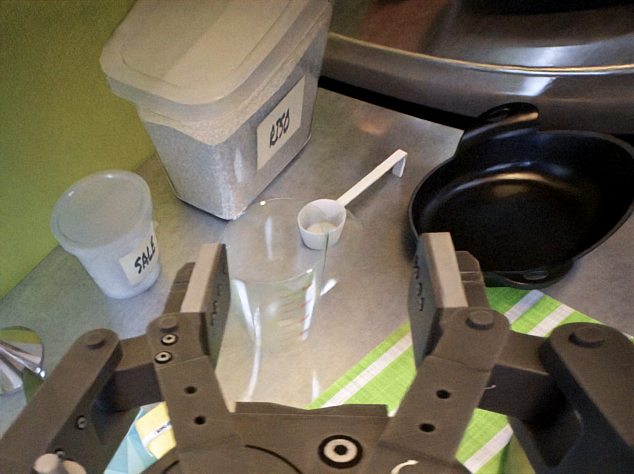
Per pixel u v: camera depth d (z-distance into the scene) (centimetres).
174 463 9.6
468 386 8.9
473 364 9.9
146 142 61.0
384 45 54.8
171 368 10.5
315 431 9.6
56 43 47.7
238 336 49.7
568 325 10.1
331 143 56.2
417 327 13.2
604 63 47.0
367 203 52.1
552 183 47.2
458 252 13.1
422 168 52.1
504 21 51.5
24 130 49.7
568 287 43.9
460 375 9.1
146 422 36.3
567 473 9.8
